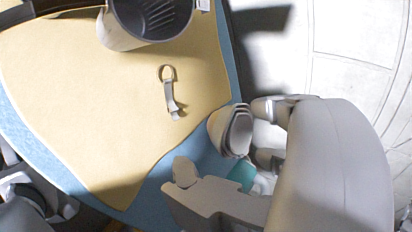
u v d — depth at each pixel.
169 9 0.107
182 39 0.191
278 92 0.415
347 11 0.171
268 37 0.326
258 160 0.162
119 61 0.137
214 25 0.227
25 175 0.110
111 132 0.150
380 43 0.157
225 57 0.273
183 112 0.232
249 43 0.371
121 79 0.145
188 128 0.249
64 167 0.108
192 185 0.068
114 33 0.077
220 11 0.227
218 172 0.373
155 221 0.240
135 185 0.190
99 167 0.144
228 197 0.056
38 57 0.067
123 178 0.173
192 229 0.059
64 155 0.107
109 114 0.144
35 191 0.122
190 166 0.088
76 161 0.119
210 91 0.267
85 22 0.094
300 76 0.337
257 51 0.372
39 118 0.080
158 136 0.206
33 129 0.076
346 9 0.170
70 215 0.220
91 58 0.112
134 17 0.130
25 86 0.063
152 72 0.173
